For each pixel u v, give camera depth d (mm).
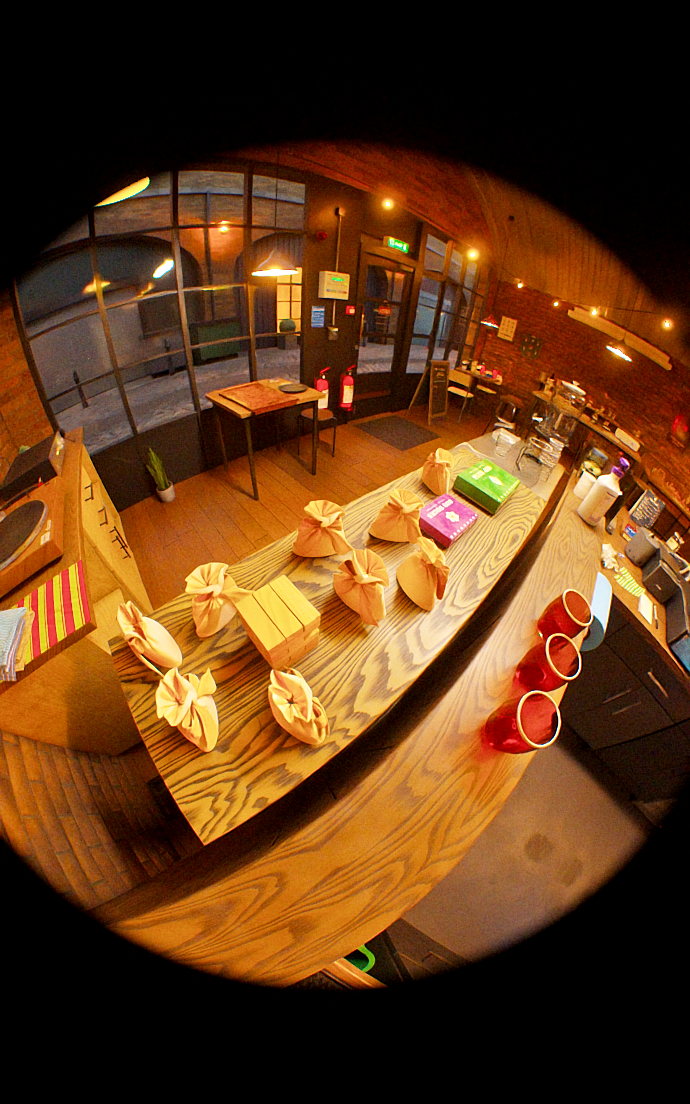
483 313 3205
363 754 503
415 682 1210
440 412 3448
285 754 289
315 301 1855
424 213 1431
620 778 721
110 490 1849
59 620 461
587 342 2336
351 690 347
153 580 1612
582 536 514
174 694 252
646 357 1652
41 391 1000
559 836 683
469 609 434
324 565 479
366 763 383
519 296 2698
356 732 311
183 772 259
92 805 517
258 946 102
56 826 317
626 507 2833
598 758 910
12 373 764
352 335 2354
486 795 215
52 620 458
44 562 521
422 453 2840
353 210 1231
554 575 427
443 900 589
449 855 175
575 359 2680
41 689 437
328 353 2361
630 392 2197
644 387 1946
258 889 151
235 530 1927
